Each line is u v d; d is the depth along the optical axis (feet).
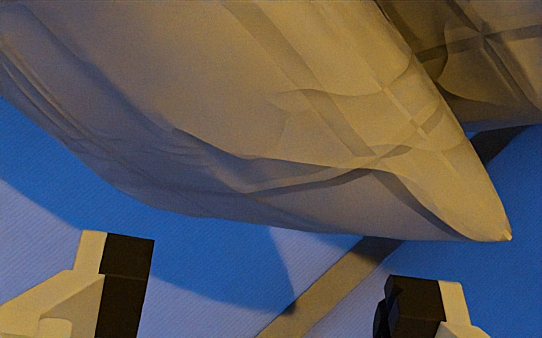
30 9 2.273
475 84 2.192
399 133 2.066
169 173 2.522
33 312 0.670
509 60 2.058
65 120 2.637
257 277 4.337
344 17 2.017
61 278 0.708
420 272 4.622
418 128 2.079
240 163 2.214
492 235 2.149
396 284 0.773
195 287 4.236
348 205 2.199
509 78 2.094
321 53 2.000
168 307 4.191
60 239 4.046
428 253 4.640
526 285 4.827
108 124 2.473
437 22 2.137
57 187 4.049
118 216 4.133
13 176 3.989
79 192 4.080
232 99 2.067
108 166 2.799
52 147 4.048
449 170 2.106
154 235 4.184
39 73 2.501
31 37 2.383
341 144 2.067
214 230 4.277
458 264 4.696
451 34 2.134
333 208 2.231
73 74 2.371
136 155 2.552
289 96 2.028
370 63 2.038
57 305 0.684
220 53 2.002
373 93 2.042
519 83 2.081
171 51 2.038
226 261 4.290
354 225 2.274
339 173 2.110
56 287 0.698
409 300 0.760
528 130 4.863
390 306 0.782
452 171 2.109
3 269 3.962
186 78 2.071
